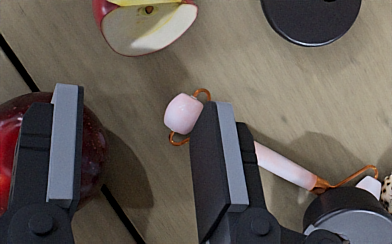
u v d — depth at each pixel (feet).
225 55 1.146
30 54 1.021
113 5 0.885
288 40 1.106
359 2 1.149
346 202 1.150
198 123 0.618
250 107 1.173
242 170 0.551
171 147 1.123
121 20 0.921
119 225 1.099
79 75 1.053
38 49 1.025
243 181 0.543
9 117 0.880
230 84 1.155
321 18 1.122
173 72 1.113
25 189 0.462
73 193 0.463
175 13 1.018
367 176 1.249
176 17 1.031
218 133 0.569
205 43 1.130
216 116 0.583
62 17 1.035
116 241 1.099
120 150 1.089
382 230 1.150
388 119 1.289
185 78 1.122
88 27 1.052
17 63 1.055
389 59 1.278
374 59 1.265
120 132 1.087
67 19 1.038
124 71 1.080
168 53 1.106
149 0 0.946
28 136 0.495
